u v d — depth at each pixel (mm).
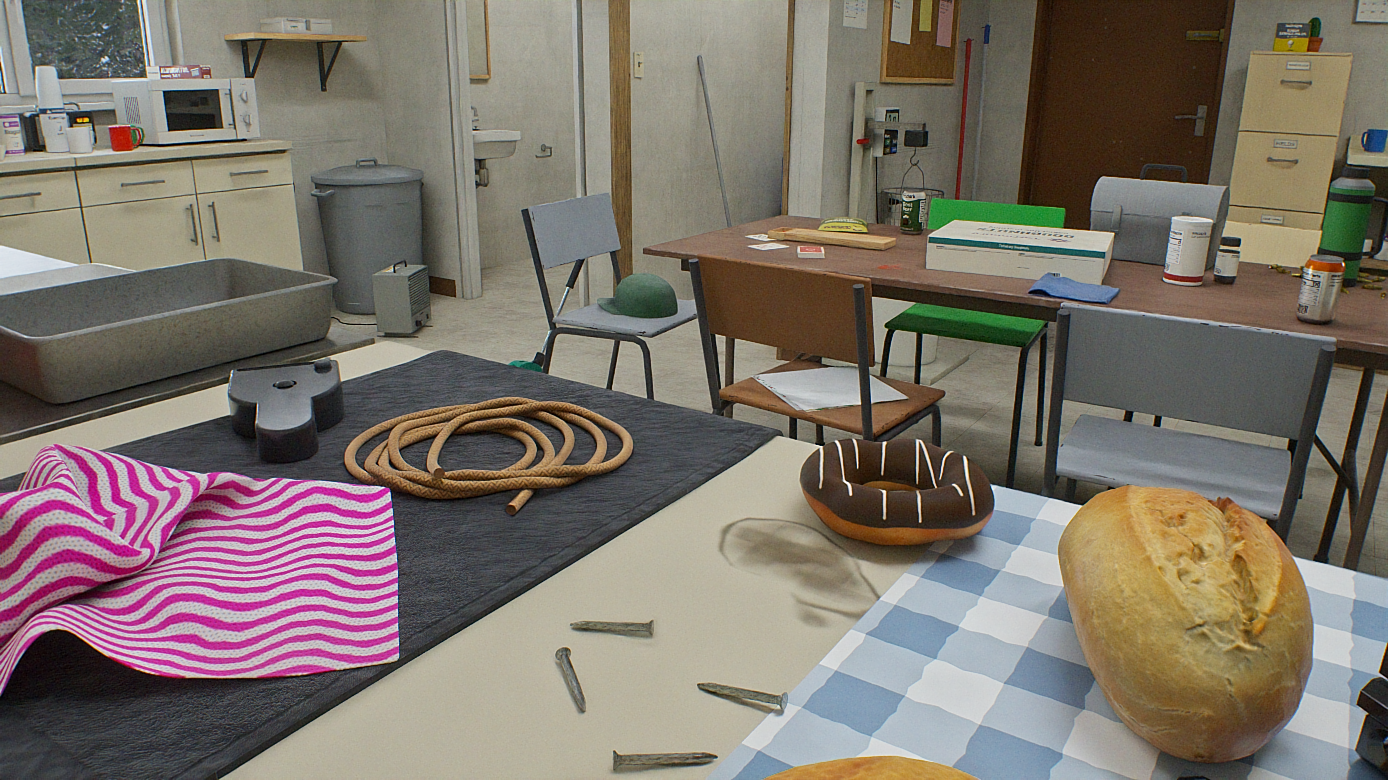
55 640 414
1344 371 3930
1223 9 4449
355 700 386
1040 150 5130
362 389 763
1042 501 563
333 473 600
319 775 343
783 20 5351
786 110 3696
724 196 4858
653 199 4660
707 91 4762
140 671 394
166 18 4143
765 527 542
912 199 2574
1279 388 1460
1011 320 2818
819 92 3609
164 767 338
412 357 867
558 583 480
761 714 381
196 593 437
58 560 413
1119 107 4841
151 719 364
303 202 4796
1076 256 1981
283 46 4534
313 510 530
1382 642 424
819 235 2450
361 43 4892
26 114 3563
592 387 764
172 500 487
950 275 2064
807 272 1840
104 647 378
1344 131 4166
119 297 936
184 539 503
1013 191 5121
